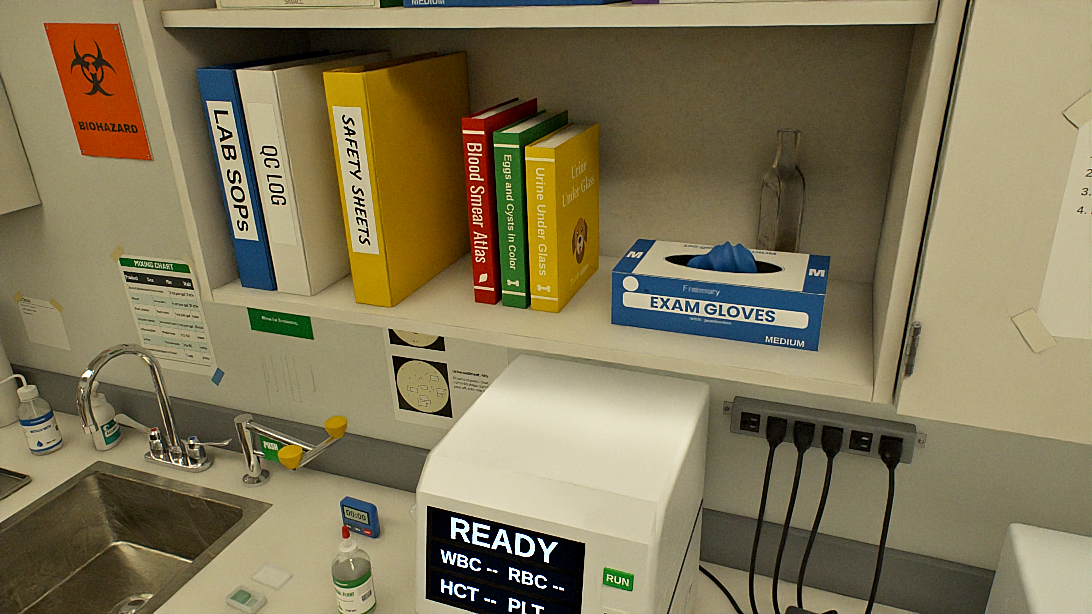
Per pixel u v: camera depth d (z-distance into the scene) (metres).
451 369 1.361
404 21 0.819
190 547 1.580
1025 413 0.706
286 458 1.325
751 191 1.031
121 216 1.514
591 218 1.037
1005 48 0.602
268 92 0.924
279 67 0.996
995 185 0.641
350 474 1.540
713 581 1.254
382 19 0.827
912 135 0.719
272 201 0.989
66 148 1.495
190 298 1.534
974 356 0.702
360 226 0.953
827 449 1.072
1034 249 0.650
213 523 1.518
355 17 0.838
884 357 0.752
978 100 0.622
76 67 1.397
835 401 1.120
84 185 1.517
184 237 1.474
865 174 0.971
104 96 1.400
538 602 0.871
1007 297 0.672
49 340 1.758
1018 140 0.623
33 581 1.497
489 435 0.954
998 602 0.935
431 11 0.803
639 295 0.895
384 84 0.909
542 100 1.088
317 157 1.006
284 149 0.949
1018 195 0.638
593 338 0.888
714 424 1.210
